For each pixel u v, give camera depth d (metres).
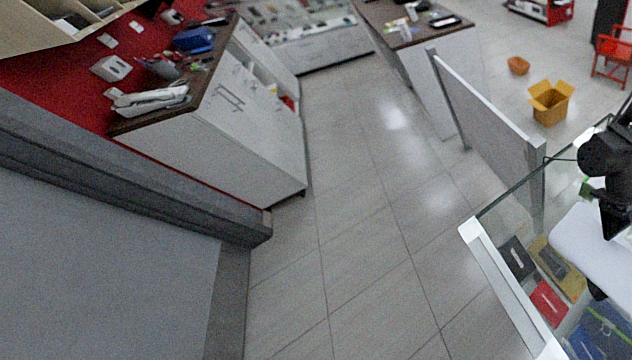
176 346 0.850
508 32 3.773
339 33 2.905
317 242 1.419
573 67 2.895
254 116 1.508
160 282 0.915
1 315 0.558
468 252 1.359
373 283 1.255
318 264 1.327
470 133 1.511
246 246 1.358
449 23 1.543
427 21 1.574
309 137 2.107
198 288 1.026
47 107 0.803
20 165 0.715
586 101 2.384
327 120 2.275
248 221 1.344
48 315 0.629
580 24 3.955
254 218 1.402
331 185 1.722
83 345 0.657
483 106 0.978
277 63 2.404
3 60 0.751
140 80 1.211
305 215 1.551
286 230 1.478
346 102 2.486
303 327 1.118
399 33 1.490
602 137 0.336
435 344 1.066
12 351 0.545
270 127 1.612
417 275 1.278
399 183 1.721
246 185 1.376
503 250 0.692
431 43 1.479
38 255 0.671
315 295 1.216
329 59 2.980
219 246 1.221
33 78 0.805
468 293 1.211
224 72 1.468
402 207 1.579
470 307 1.167
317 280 1.268
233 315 1.092
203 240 1.164
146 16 1.444
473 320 1.129
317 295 1.216
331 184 1.728
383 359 1.031
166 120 1.028
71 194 0.814
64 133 0.807
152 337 0.805
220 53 1.506
